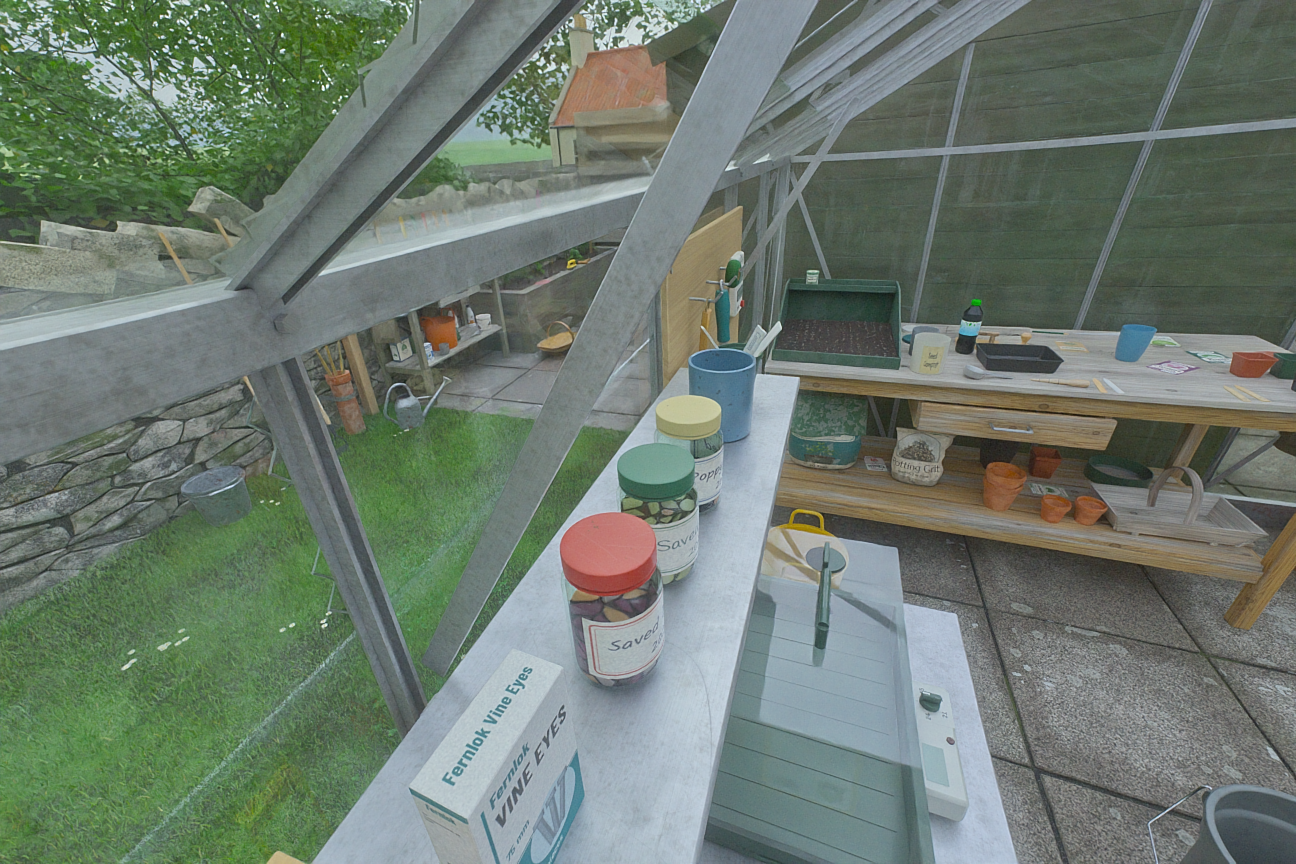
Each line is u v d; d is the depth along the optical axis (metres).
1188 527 1.846
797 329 2.262
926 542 2.327
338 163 0.183
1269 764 1.504
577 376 0.222
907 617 0.982
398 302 0.312
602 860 0.275
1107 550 1.917
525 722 0.227
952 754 0.717
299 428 0.269
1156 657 1.793
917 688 0.802
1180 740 1.560
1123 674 1.741
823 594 0.696
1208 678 1.725
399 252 0.310
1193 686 1.702
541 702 0.236
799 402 2.366
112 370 0.192
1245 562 1.803
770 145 1.213
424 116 0.170
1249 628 1.873
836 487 2.284
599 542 0.337
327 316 0.269
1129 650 1.817
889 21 0.582
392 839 0.289
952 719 0.758
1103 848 1.340
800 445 2.373
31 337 0.174
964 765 0.751
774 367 2.000
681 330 0.901
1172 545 1.882
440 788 0.205
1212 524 1.944
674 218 0.179
